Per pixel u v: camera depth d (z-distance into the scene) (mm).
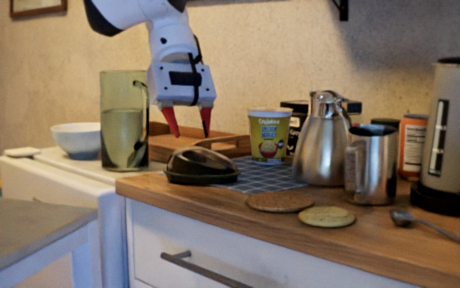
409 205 856
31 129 2449
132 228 1050
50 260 836
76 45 2098
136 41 1824
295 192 942
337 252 697
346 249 687
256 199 870
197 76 1077
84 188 1084
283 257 790
